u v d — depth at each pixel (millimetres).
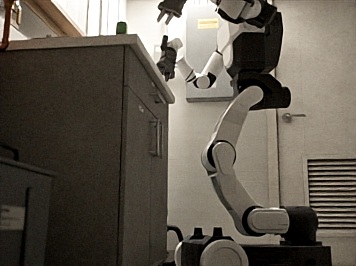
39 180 1149
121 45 1656
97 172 1573
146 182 1865
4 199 987
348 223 3076
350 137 3168
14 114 1664
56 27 2271
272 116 3262
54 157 1608
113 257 1506
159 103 2171
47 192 1194
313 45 3339
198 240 2121
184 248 2316
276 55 2365
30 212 1085
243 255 1927
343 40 3313
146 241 1840
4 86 1694
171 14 2048
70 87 1653
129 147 1617
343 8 3362
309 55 3329
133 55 1704
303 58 3331
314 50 3331
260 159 3228
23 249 1059
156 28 3552
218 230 2022
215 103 3359
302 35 3367
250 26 2304
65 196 1573
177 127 3366
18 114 1662
